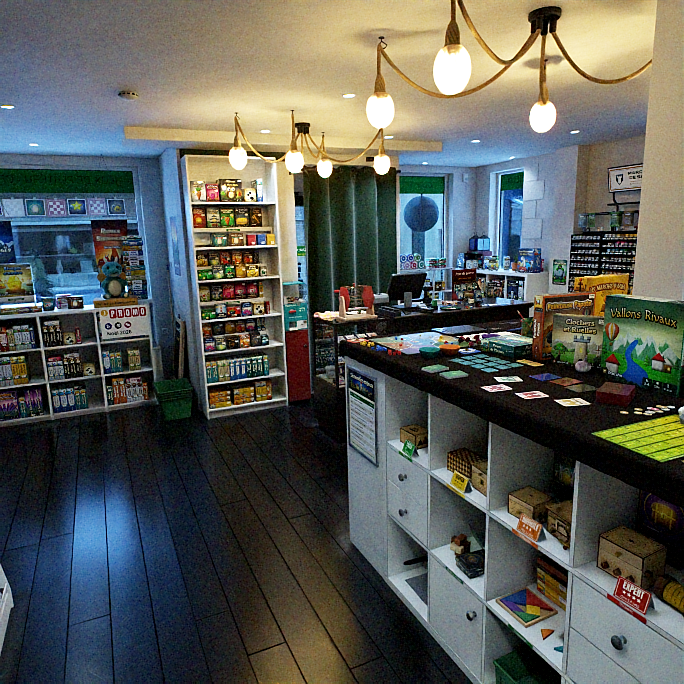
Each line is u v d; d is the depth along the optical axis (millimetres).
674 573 1447
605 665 1416
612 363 1875
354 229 5563
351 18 2201
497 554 1848
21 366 4921
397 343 2587
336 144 4914
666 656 1248
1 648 2234
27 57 2546
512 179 7207
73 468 3999
